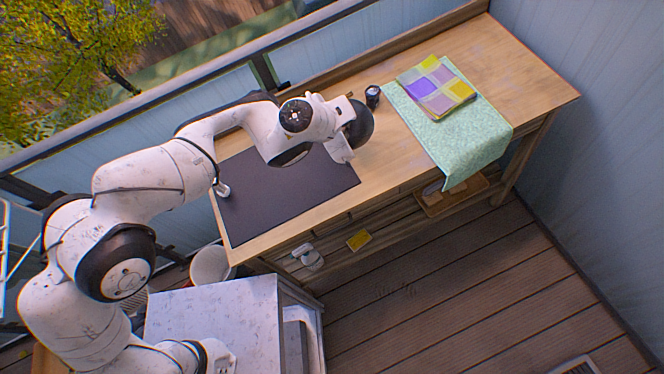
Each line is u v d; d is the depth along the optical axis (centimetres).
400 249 179.7
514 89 109.2
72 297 50.9
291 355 143.4
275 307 103.3
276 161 73.7
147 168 52.4
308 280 156.3
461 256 172.3
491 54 117.2
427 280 170.3
